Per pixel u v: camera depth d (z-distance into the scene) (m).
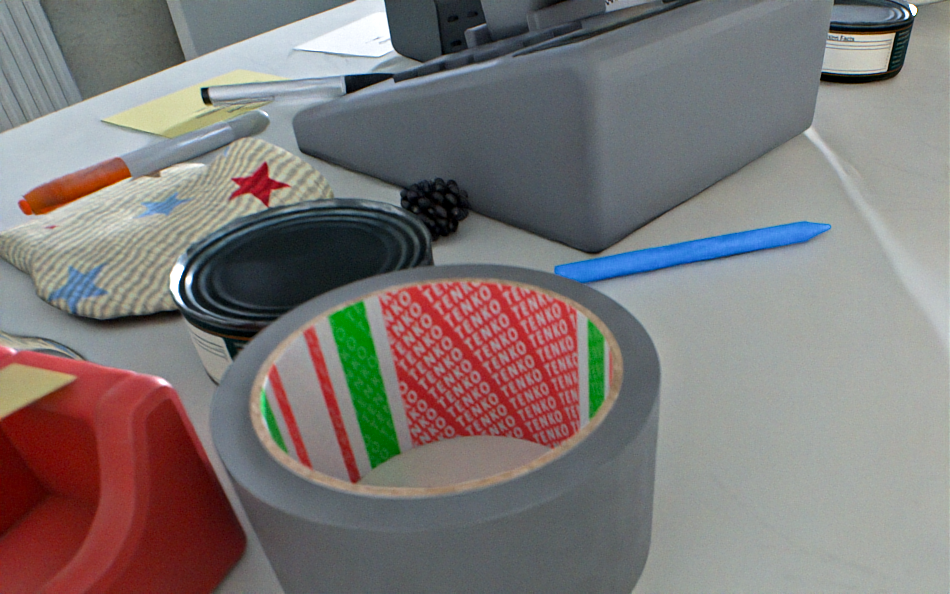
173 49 1.774
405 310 0.198
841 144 0.385
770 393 0.246
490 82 0.281
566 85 0.262
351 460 0.215
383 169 0.350
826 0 0.344
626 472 0.157
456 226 0.317
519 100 0.278
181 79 0.481
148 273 0.279
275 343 0.180
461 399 0.223
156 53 1.743
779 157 0.373
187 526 0.178
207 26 1.605
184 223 0.292
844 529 0.207
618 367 0.169
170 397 0.163
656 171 0.306
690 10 0.288
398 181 0.349
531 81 0.269
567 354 0.199
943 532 0.205
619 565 0.177
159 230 0.289
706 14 0.291
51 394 0.160
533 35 0.319
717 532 0.206
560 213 0.300
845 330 0.270
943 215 0.331
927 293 0.287
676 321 0.274
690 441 0.231
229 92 0.431
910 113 0.416
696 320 0.275
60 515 0.183
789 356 0.259
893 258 0.305
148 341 0.274
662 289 0.289
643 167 0.298
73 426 0.162
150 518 0.166
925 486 0.217
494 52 0.309
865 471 0.221
